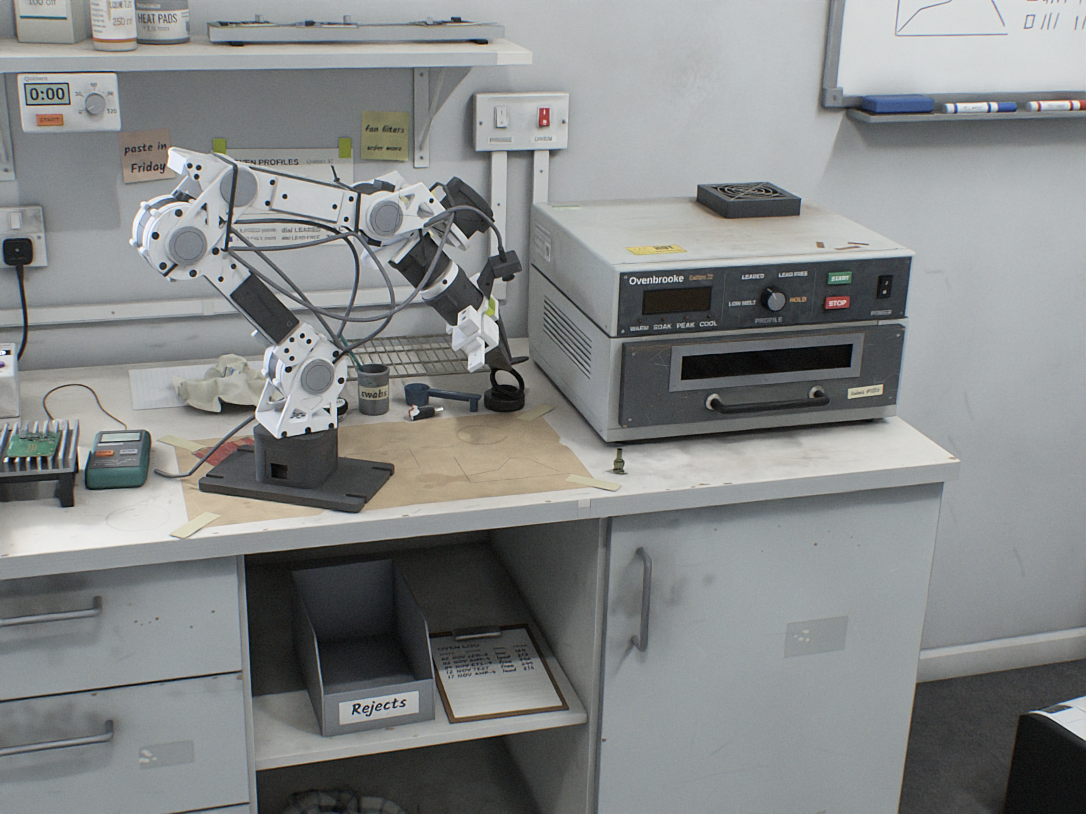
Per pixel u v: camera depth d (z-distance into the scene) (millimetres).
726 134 2336
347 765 2361
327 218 1645
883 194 2458
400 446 1893
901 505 1929
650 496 1784
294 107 2125
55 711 1683
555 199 2292
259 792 2287
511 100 2192
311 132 2145
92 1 1839
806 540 1905
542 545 2092
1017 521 2798
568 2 2185
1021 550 2827
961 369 2633
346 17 1996
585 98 2247
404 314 2288
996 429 2704
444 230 1738
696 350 1863
